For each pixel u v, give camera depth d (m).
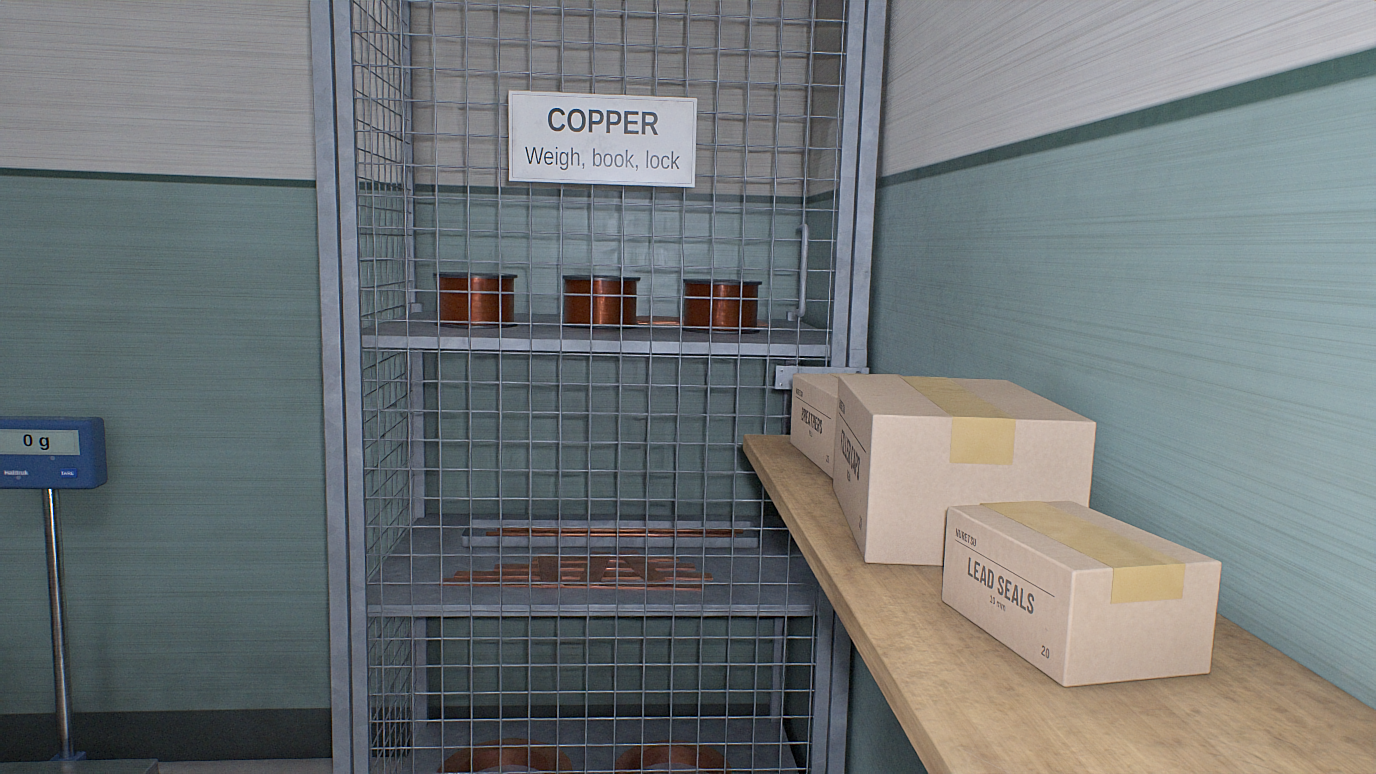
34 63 2.112
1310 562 0.602
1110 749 0.493
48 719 2.332
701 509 2.366
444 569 1.921
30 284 2.179
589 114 1.558
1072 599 0.552
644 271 2.269
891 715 1.503
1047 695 0.550
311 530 2.307
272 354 2.238
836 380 1.167
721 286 1.851
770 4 2.198
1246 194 0.668
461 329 1.803
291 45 2.141
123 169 2.156
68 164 2.147
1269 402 0.641
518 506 2.333
